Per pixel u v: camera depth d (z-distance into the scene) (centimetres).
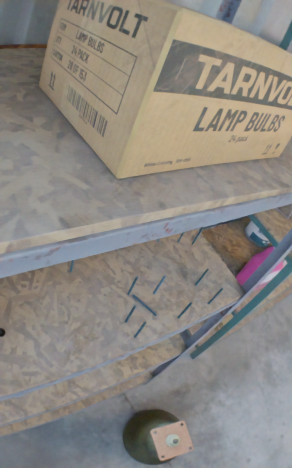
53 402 79.4
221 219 32.2
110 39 21.9
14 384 46.7
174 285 74.9
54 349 54.4
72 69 27.6
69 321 59.8
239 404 144.4
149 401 134.5
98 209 23.2
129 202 24.9
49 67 32.0
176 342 108.1
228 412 139.5
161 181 28.4
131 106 22.2
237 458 119.7
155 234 27.1
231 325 129.6
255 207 35.0
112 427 119.7
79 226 21.5
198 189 29.5
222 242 155.6
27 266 20.9
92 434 114.4
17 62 41.8
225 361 162.7
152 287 72.5
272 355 173.8
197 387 146.7
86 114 27.6
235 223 170.9
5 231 19.0
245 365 163.9
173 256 81.6
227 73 22.8
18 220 20.0
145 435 105.0
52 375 50.6
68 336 57.4
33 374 49.4
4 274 20.2
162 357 102.2
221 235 159.3
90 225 22.0
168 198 26.9
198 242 88.5
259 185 34.6
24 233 19.5
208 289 77.3
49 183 23.6
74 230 21.4
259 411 143.3
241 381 155.4
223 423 134.1
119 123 23.9
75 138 29.3
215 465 115.2
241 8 86.7
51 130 29.2
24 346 52.7
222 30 18.9
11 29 62.4
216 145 30.7
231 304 78.6
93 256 73.4
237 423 135.5
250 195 32.6
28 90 34.7
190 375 150.9
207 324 97.3
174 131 25.3
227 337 175.1
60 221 21.2
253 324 187.7
